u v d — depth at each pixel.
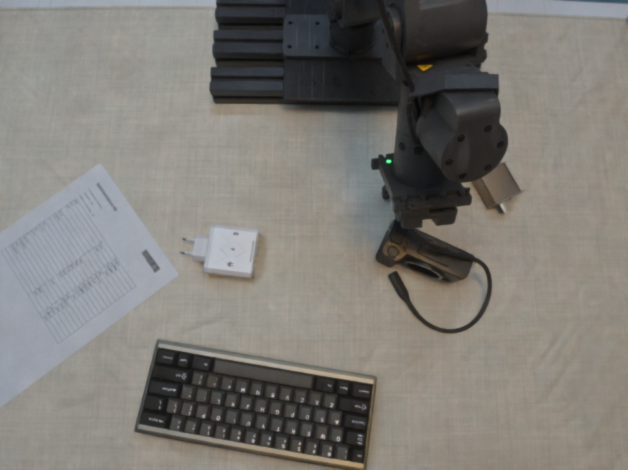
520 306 0.620
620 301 0.623
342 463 0.543
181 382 0.574
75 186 0.645
